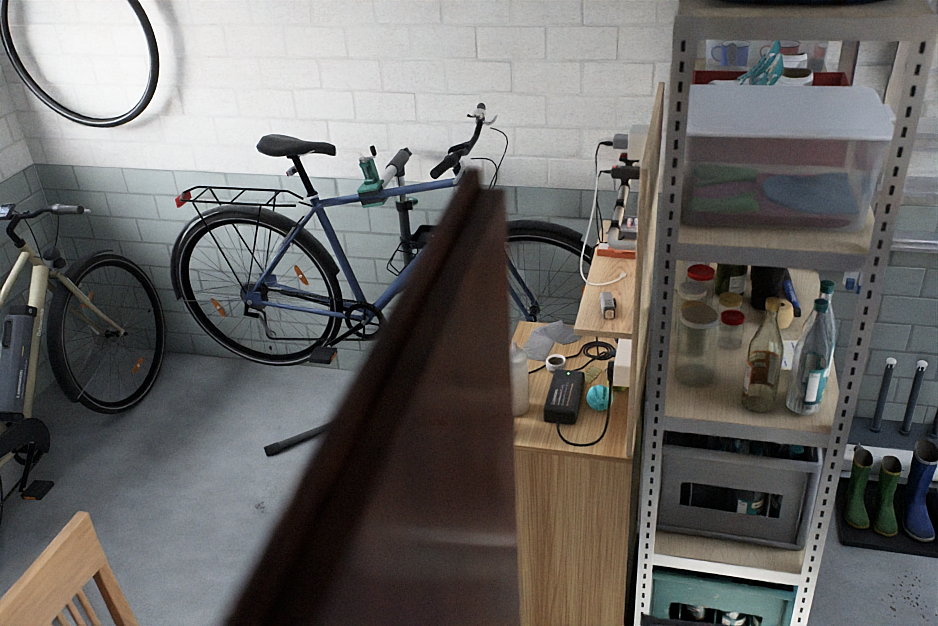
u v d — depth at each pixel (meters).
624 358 2.185
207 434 3.711
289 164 3.549
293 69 3.324
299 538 0.440
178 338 4.217
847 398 1.897
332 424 0.502
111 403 3.756
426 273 0.652
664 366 1.971
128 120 3.538
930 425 3.349
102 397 3.712
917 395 3.214
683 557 2.270
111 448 3.669
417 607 0.581
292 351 4.077
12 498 3.439
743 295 2.484
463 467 0.700
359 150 3.437
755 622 2.476
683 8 1.625
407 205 3.352
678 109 1.660
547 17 2.986
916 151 2.915
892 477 2.989
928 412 3.415
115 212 3.905
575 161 3.234
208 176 3.678
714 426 2.026
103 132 3.695
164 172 3.724
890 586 2.829
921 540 2.958
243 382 4.022
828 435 1.961
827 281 1.968
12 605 1.714
